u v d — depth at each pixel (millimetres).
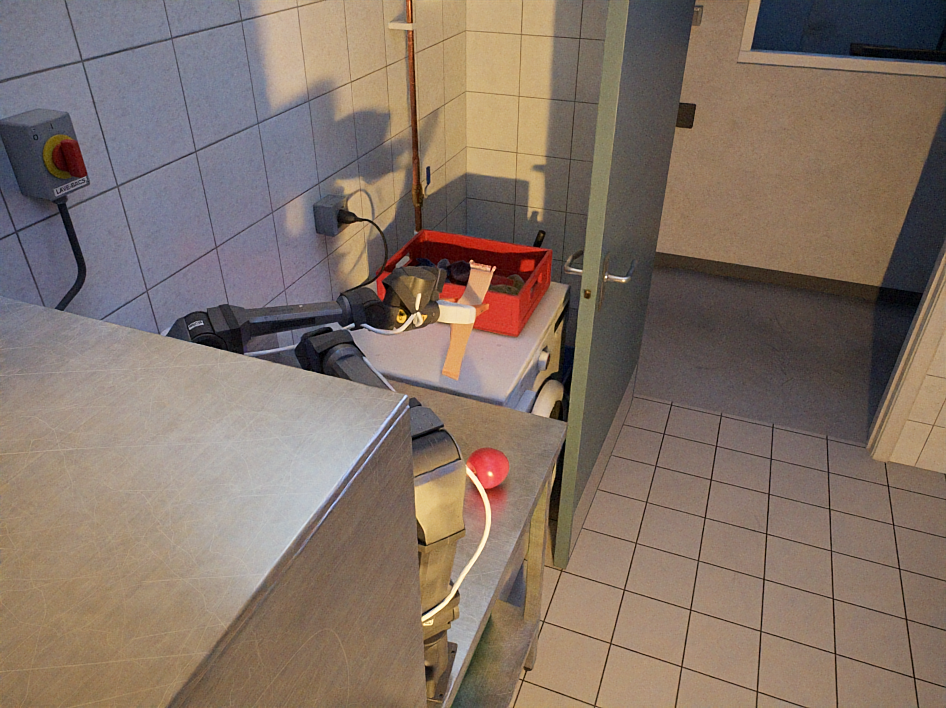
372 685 720
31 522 524
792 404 2991
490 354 1773
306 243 1787
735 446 2770
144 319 1327
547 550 2341
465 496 1352
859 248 3631
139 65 1200
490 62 2474
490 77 2501
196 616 457
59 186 1036
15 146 999
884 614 2137
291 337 1810
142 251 1289
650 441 2794
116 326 754
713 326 3512
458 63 2444
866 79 3244
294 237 1732
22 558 496
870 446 2745
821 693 1930
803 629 2094
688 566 2286
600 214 1608
